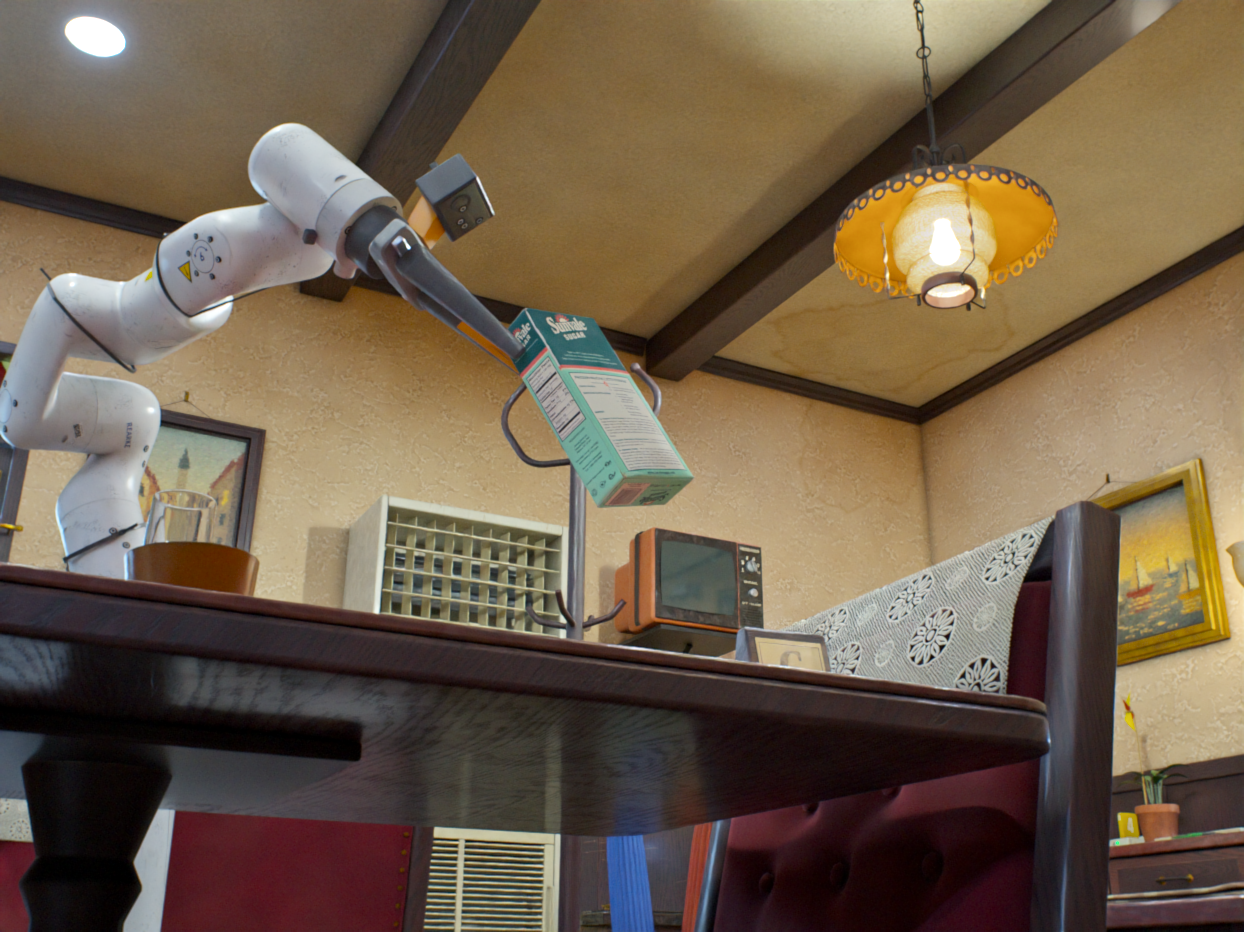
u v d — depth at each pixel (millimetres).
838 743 732
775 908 1039
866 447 4965
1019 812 847
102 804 739
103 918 733
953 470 4912
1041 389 4563
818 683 687
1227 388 3846
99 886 726
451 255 4056
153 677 578
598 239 3965
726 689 657
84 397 1320
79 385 1323
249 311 3915
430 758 789
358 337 4065
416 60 3160
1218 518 3792
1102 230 3893
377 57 3172
